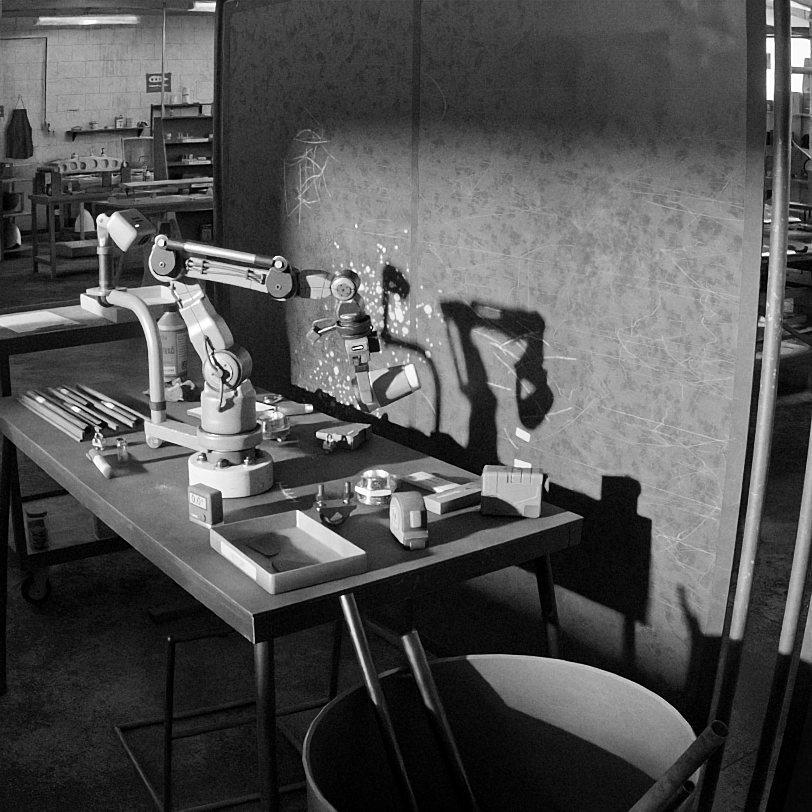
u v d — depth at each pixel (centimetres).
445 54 203.5
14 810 205.7
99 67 1461.8
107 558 346.2
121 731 242.5
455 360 215.4
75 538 319.4
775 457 460.7
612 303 179.1
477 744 143.0
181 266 170.6
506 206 196.6
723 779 222.9
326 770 127.0
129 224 186.0
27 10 1290.3
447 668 139.1
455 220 209.0
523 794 144.5
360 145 230.9
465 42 198.3
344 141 235.6
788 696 257.7
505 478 166.1
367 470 189.9
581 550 193.6
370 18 221.2
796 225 655.5
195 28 1539.5
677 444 171.7
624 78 168.4
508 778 144.3
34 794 212.7
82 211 1251.7
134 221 188.4
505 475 166.1
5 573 244.7
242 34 266.1
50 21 1285.2
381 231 229.2
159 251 169.1
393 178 223.1
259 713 140.6
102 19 1330.6
